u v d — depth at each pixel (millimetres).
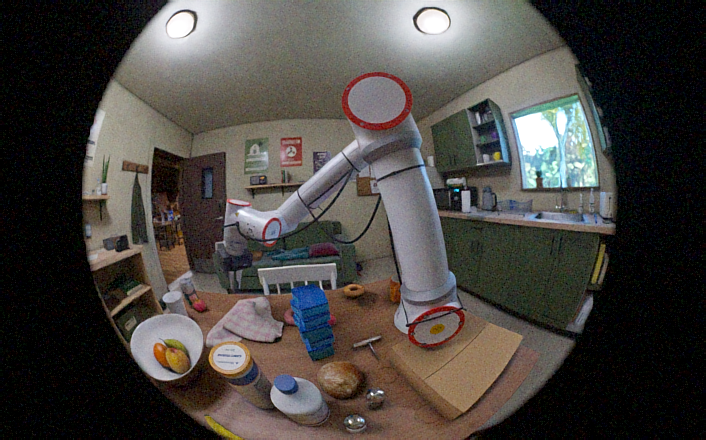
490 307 974
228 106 1650
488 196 1334
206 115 1636
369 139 249
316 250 1900
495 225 1057
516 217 890
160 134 1100
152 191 3888
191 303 358
